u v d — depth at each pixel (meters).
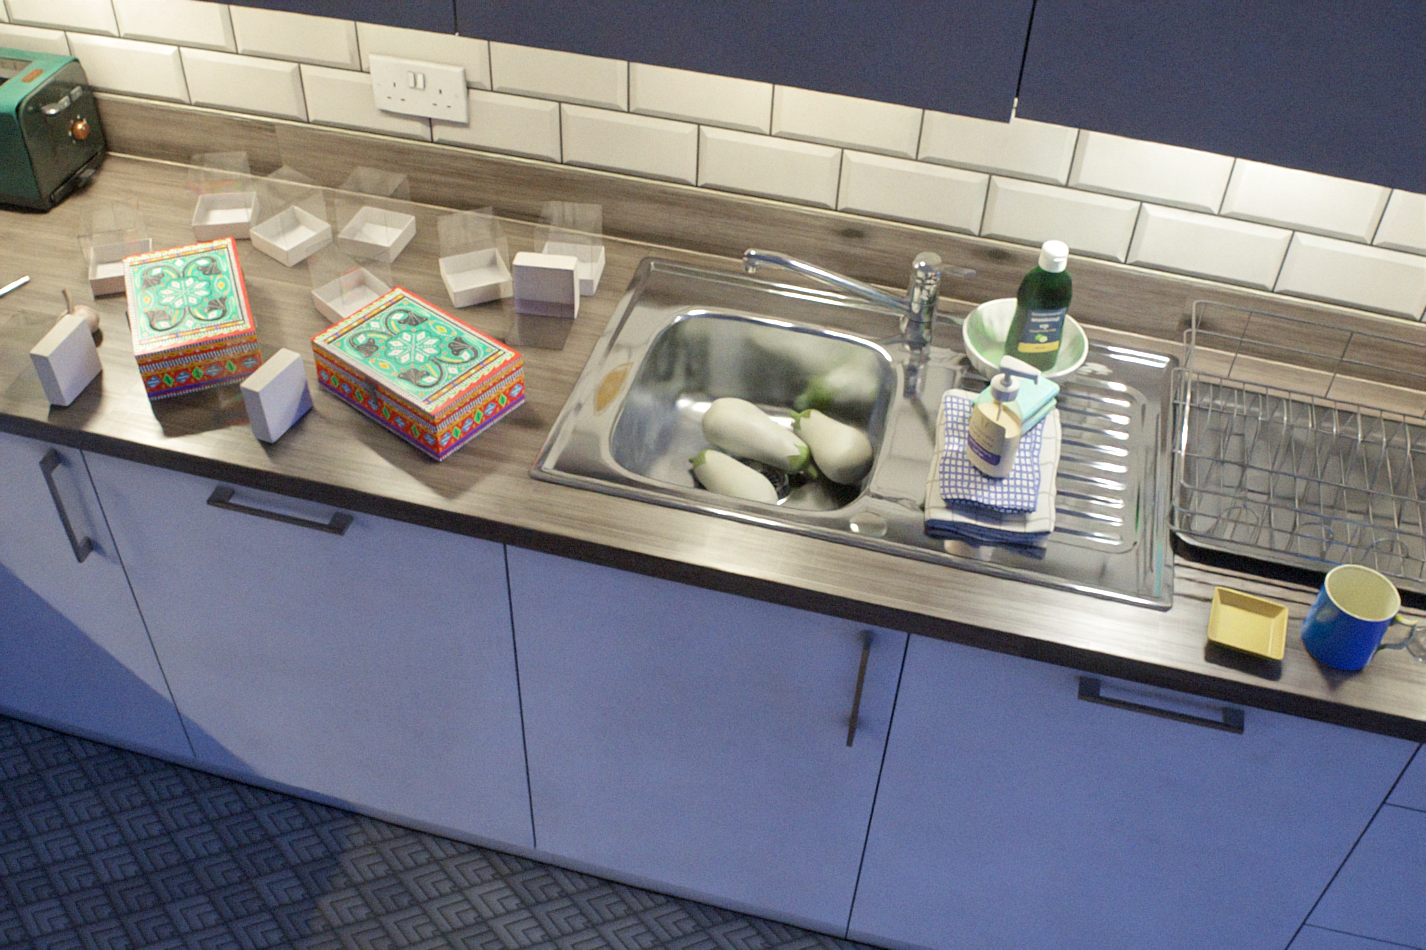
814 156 1.931
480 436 1.773
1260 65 1.304
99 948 2.205
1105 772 1.731
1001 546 1.675
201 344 1.771
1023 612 1.596
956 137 1.857
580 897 2.312
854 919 2.111
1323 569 1.636
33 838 2.342
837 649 1.701
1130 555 1.672
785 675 1.760
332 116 2.087
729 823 2.018
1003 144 1.846
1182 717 1.585
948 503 1.696
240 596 1.948
